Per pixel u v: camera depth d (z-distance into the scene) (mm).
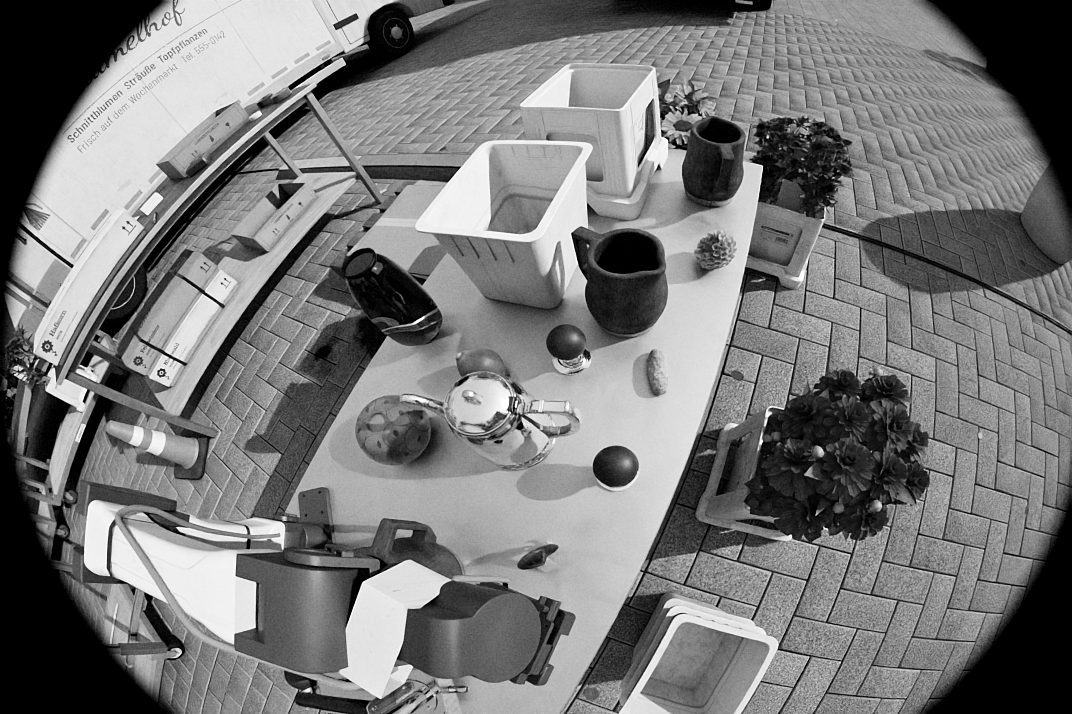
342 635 158
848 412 449
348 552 192
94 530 146
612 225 768
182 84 1692
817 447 434
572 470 555
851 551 782
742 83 1927
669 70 2126
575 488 541
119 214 767
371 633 160
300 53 2444
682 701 546
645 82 601
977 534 665
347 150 1521
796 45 2256
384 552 379
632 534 495
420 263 1322
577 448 569
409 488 584
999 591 536
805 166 770
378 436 533
